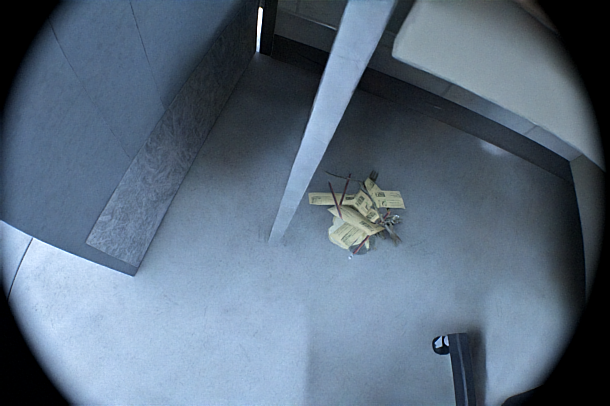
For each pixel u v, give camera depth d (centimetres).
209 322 64.2
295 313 68.7
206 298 66.3
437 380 67.6
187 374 58.6
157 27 40.9
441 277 80.1
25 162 25.8
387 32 83.8
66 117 30.0
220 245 72.2
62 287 60.1
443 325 74.2
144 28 38.0
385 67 95.5
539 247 92.3
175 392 56.5
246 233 74.8
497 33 11.7
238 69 89.6
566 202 105.7
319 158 31.7
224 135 86.1
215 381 59.2
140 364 57.4
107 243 47.9
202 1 50.9
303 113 95.8
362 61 19.3
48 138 28.2
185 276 67.4
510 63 12.7
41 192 29.5
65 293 59.7
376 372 66.2
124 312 61.2
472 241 87.4
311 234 78.1
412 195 90.2
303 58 101.6
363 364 66.5
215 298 66.7
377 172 91.3
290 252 74.9
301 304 69.9
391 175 91.9
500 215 94.4
